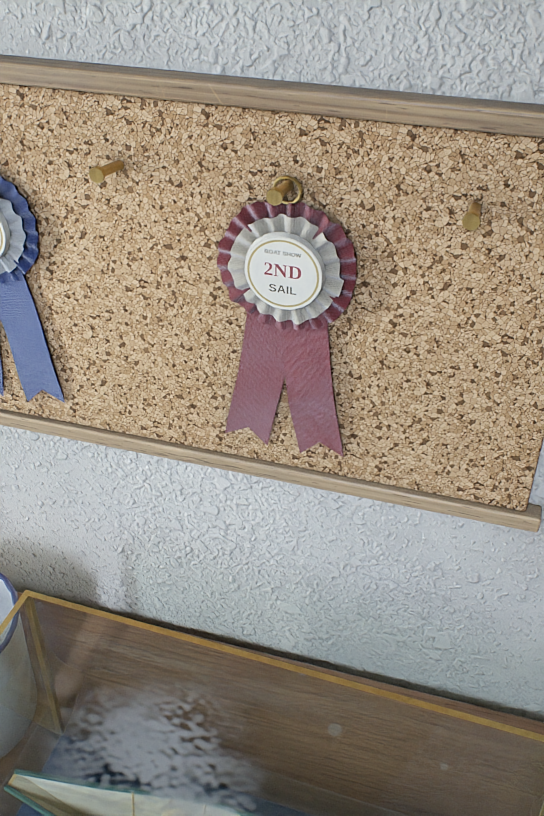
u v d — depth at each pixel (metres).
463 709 0.686
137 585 0.752
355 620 0.697
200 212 0.509
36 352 0.606
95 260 0.551
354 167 0.467
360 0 0.429
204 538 0.692
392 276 0.497
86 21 0.475
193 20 0.458
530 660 0.665
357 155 0.462
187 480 0.659
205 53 0.466
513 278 0.477
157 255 0.535
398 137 0.450
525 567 0.612
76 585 0.778
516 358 0.505
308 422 0.574
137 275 0.548
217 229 0.513
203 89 0.461
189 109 0.474
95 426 0.637
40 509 0.730
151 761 0.465
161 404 0.606
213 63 0.468
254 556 0.687
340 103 0.445
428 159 0.453
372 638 0.703
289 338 0.539
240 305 0.537
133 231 0.530
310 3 0.436
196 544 0.699
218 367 0.572
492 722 0.483
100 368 0.603
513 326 0.494
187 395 0.594
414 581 0.652
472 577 0.632
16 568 0.789
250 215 0.499
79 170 0.516
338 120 0.454
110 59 0.484
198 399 0.593
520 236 0.462
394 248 0.487
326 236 0.492
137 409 0.615
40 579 0.788
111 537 0.725
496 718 0.679
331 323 0.527
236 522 0.671
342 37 0.442
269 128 0.468
